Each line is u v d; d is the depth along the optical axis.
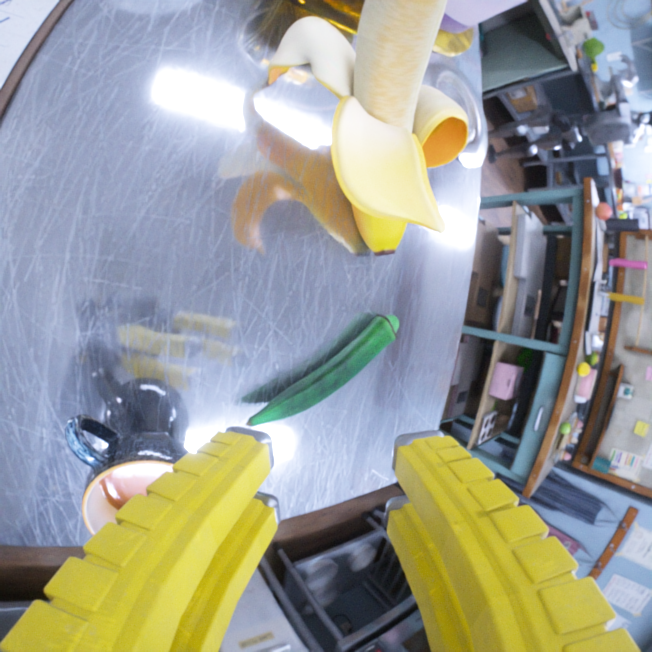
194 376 0.156
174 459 0.108
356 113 0.101
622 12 0.649
